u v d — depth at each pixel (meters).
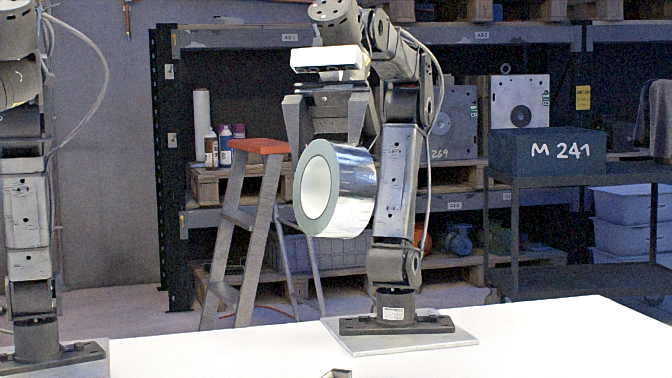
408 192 1.488
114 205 5.093
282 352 1.433
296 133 1.179
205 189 4.487
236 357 1.414
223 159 4.646
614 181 3.929
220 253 3.881
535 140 3.907
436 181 5.229
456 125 4.925
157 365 1.383
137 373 1.349
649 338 1.464
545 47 5.475
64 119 4.967
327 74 1.196
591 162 3.950
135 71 5.036
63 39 4.915
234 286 5.081
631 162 4.436
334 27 1.191
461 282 5.058
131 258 5.154
